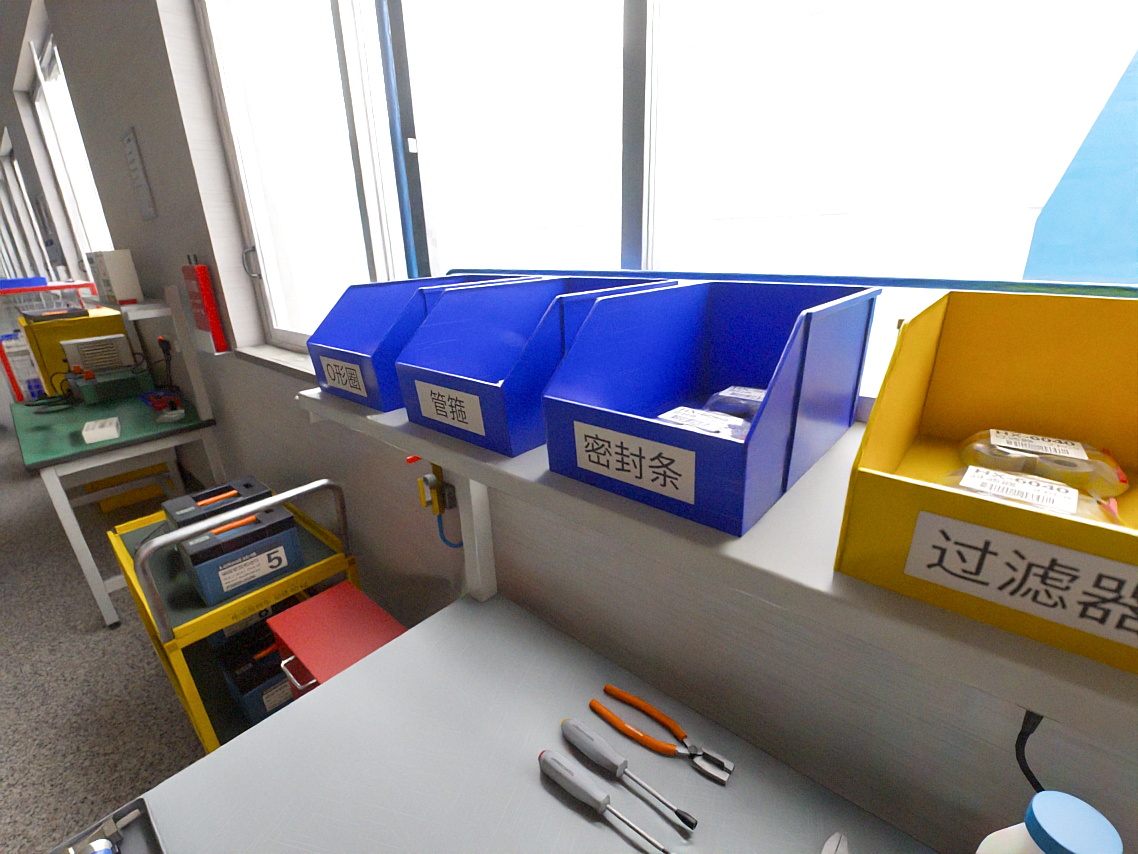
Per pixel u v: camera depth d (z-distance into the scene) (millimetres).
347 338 631
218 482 2174
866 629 235
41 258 6531
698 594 731
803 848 553
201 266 1699
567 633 970
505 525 1001
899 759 598
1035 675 194
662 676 831
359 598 1253
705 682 771
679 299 465
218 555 1188
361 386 542
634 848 560
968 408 396
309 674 1073
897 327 262
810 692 654
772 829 573
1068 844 349
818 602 247
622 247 770
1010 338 366
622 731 692
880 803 632
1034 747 497
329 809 608
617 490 344
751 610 678
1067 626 200
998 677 203
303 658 1070
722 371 526
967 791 554
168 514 1342
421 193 877
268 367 1587
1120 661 192
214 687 1472
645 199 727
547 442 374
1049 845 357
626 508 328
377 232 1221
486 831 582
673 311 462
